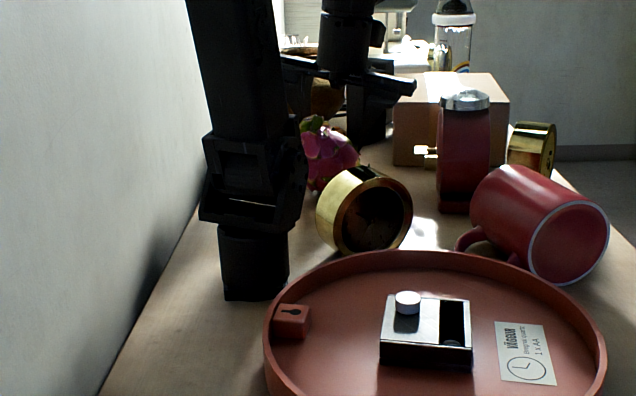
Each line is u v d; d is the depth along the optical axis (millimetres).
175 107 688
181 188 707
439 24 1134
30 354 355
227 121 488
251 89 462
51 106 387
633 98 3111
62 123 403
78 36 430
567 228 512
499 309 471
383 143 940
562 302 458
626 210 2634
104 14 480
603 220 518
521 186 544
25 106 355
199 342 473
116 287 495
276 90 488
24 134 353
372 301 488
